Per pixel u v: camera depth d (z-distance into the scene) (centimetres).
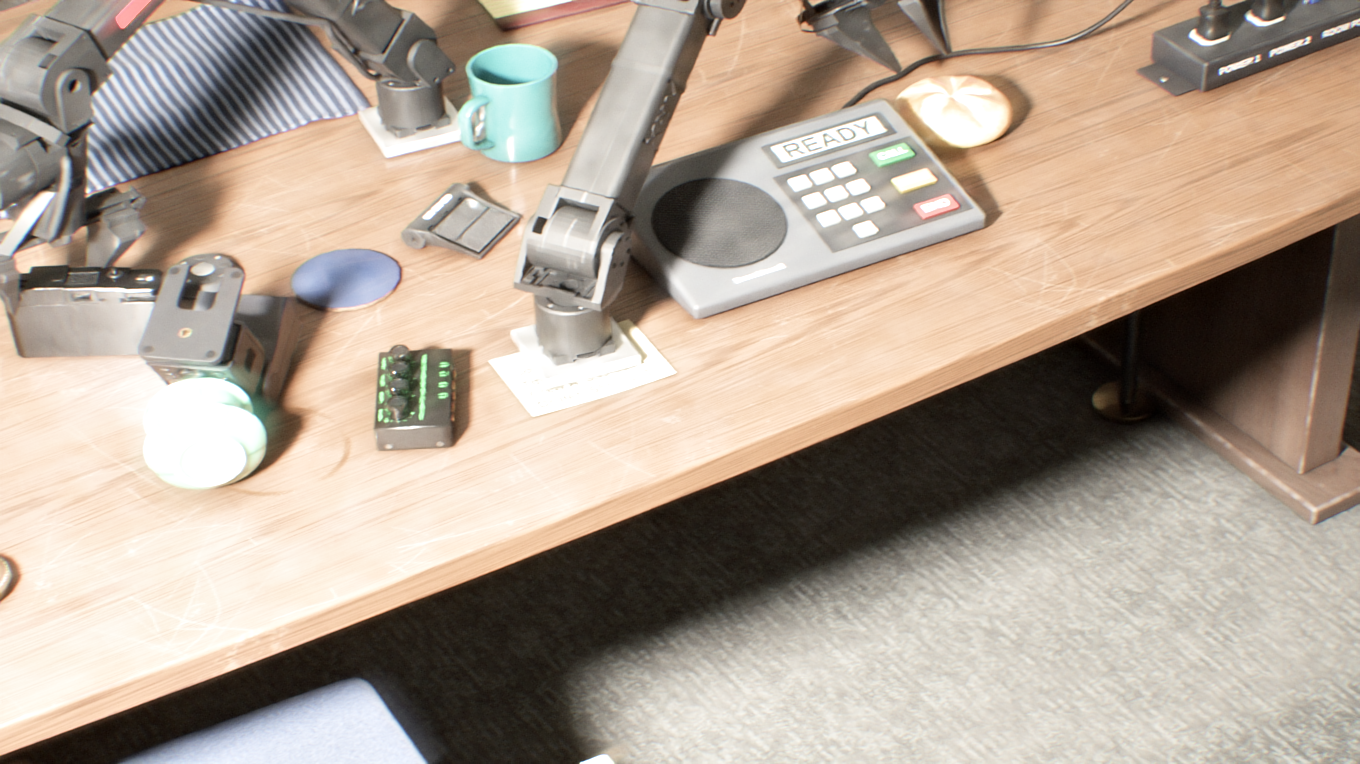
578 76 272.4
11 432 230.7
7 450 228.8
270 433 229.4
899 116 254.8
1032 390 343.8
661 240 242.3
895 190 248.4
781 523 325.6
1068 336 240.6
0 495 224.2
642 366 234.6
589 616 314.0
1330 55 271.3
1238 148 258.4
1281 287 311.9
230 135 265.7
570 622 313.3
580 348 232.4
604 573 319.7
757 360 235.0
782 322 239.1
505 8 282.7
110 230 233.0
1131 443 334.9
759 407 229.9
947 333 237.1
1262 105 264.3
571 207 229.8
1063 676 303.5
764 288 240.2
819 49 274.9
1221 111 263.6
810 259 242.4
